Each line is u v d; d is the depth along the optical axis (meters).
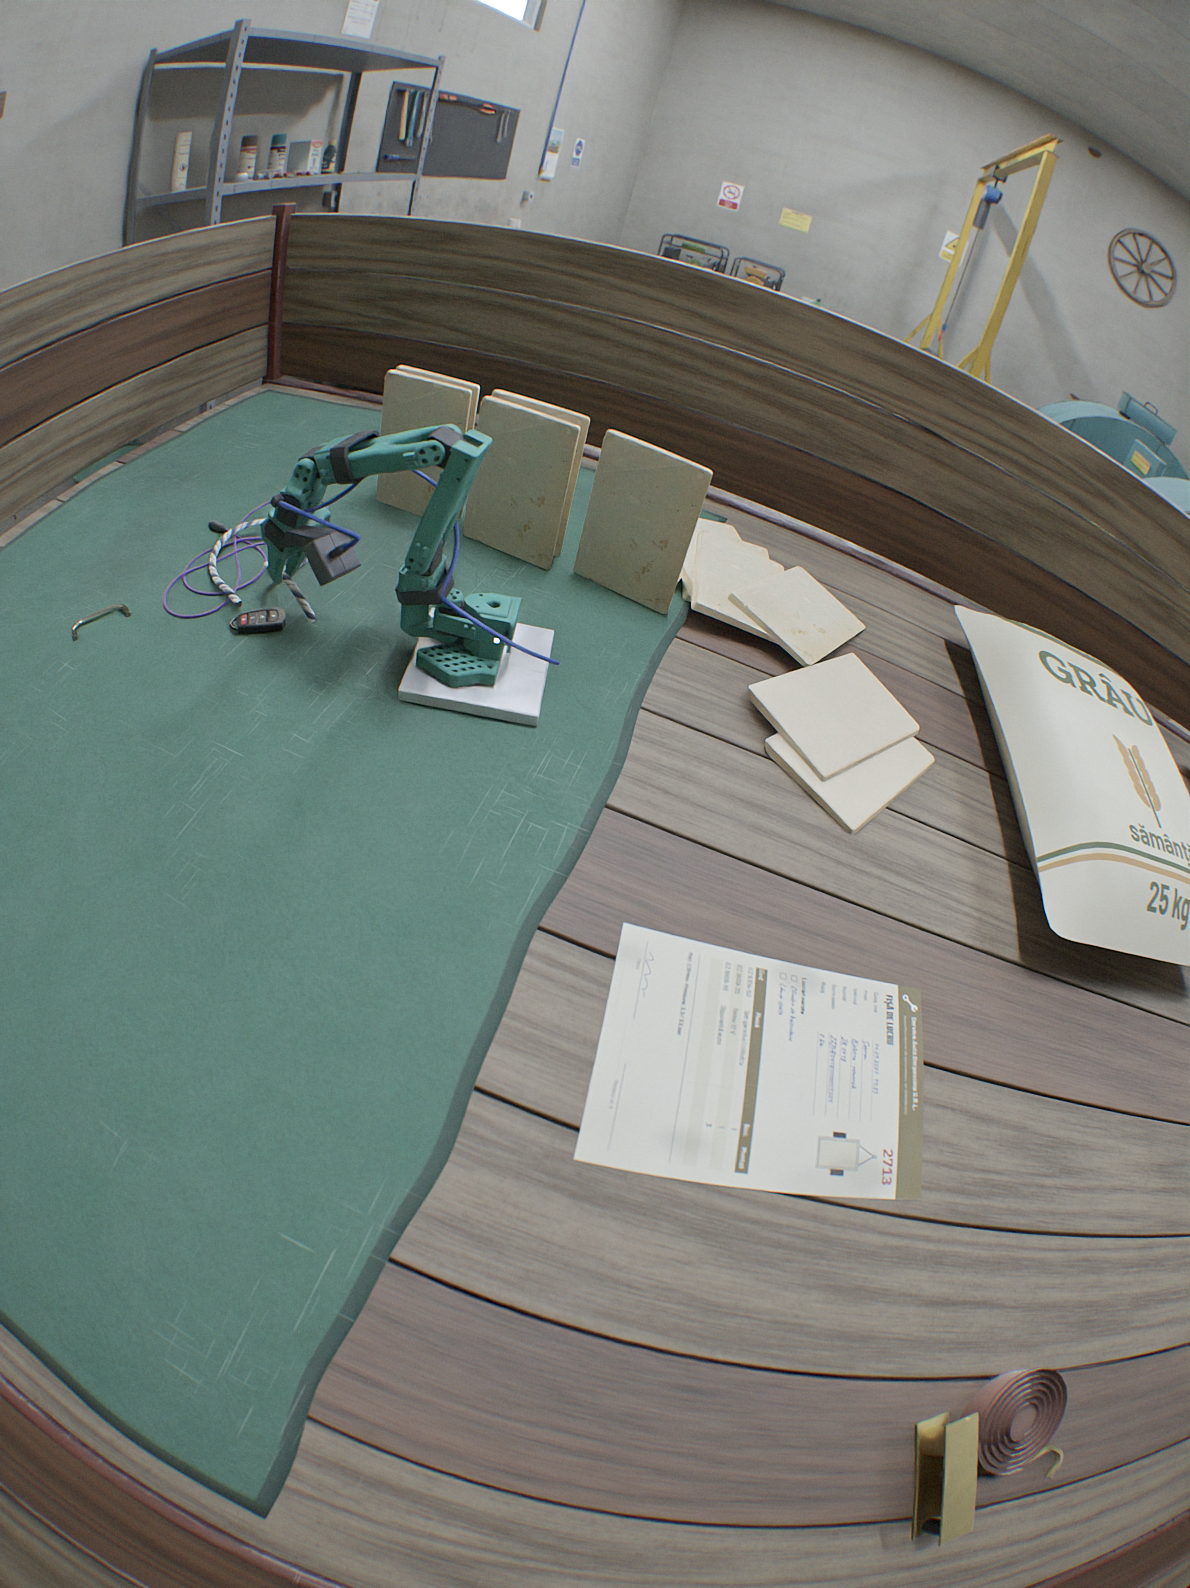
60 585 0.738
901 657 0.980
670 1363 0.343
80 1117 0.365
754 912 0.626
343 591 0.823
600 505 0.856
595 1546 0.221
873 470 1.065
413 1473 0.251
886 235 5.080
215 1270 0.325
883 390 0.966
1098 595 1.023
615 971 0.560
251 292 1.080
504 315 1.083
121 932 0.477
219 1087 0.421
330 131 1.961
